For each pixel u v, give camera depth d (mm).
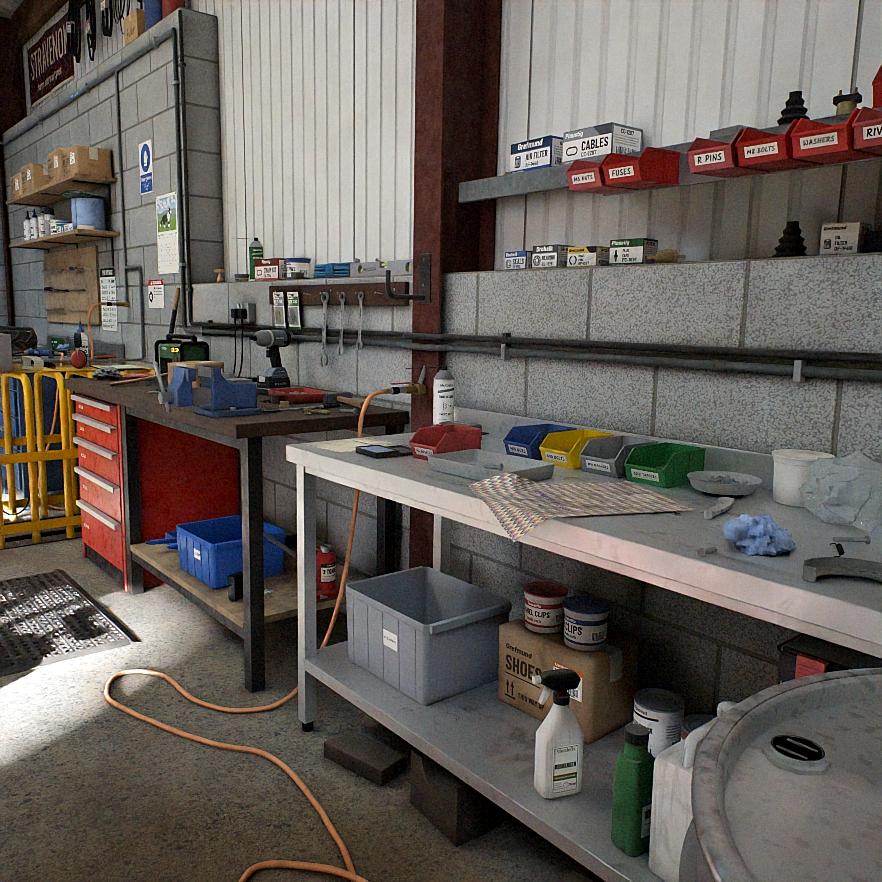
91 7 5414
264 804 2018
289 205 3749
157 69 4327
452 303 2600
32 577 3646
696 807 591
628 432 2095
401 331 2826
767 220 1966
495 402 2480
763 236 1977
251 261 3824
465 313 2554
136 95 4586
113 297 5180
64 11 6085
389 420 2767
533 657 1986
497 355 2455
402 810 2002
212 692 2600
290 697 2511
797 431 1746
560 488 1727
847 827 611
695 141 1748
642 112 2218
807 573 1143
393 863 1811
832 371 1657
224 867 1791
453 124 2611
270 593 2865
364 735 2351
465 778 1781
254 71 3903
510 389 2424
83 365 4386
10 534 4346
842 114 1648
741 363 1815
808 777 676
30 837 1886
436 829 1931
